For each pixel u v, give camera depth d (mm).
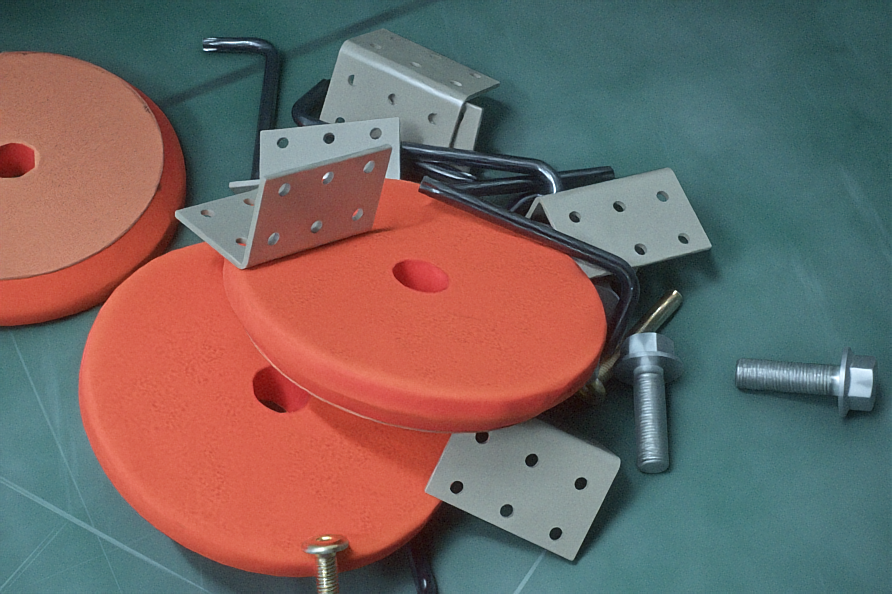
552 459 633
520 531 633
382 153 632
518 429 630
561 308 645
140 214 723
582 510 636
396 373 586
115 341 625
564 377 609
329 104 766
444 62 771
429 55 774
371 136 762
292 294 610
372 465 629
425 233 666
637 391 672
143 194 730
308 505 609
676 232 700
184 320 640
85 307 717
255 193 656
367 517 614
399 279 651
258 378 643
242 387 631
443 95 742
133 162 739
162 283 647
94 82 765
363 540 608
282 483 611
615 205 727
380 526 614
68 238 714
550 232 675
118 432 602
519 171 741
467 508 630
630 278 677
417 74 748
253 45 810
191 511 592
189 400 620
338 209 632
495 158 740
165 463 601
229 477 606
